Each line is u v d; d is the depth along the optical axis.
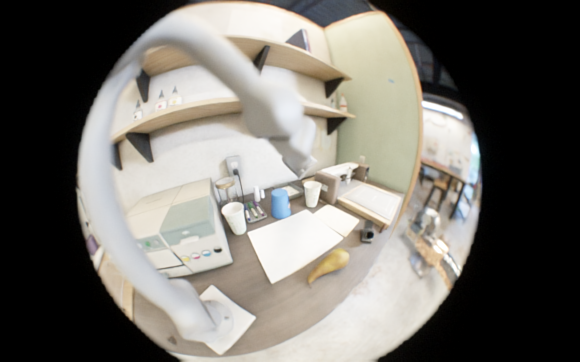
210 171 0.570
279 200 0.466
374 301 0.435
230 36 0.196
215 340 0.065
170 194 0.337
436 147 1.692
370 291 0.541
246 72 0.085
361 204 0.471
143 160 0.343
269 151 0.708
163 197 0.315
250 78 0.091
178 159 0.459
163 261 0.170
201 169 0.541
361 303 0.474
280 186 0.772
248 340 0.090
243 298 0.197
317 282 0.231
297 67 0.524
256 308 0.174
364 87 0.573
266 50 0.323
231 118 0.533
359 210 0.450
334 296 0.184
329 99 0.803
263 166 0.722
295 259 0.302
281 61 0.454
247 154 0.646
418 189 1.825
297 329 0.120
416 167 0.433
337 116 0.731
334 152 1.032
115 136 0.115
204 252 0.236
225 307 0.151
